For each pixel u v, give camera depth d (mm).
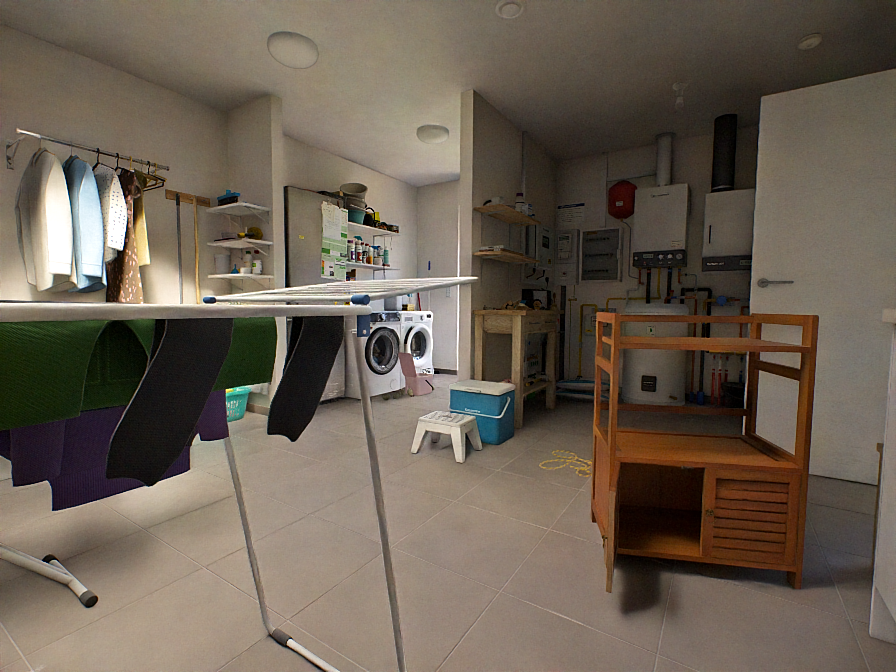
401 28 2501
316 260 3678
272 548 1600
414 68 2921
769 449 1543
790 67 2878
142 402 495
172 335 517
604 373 4621
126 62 2872
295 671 1064
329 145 4337
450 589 1375
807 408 1347
